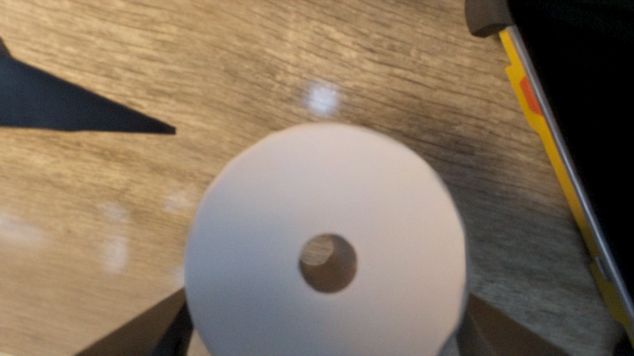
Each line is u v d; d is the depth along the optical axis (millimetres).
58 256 244
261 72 236
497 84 239
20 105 116
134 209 242
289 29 234
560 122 207
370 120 240
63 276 245
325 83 238
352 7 234
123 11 232
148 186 241
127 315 248
